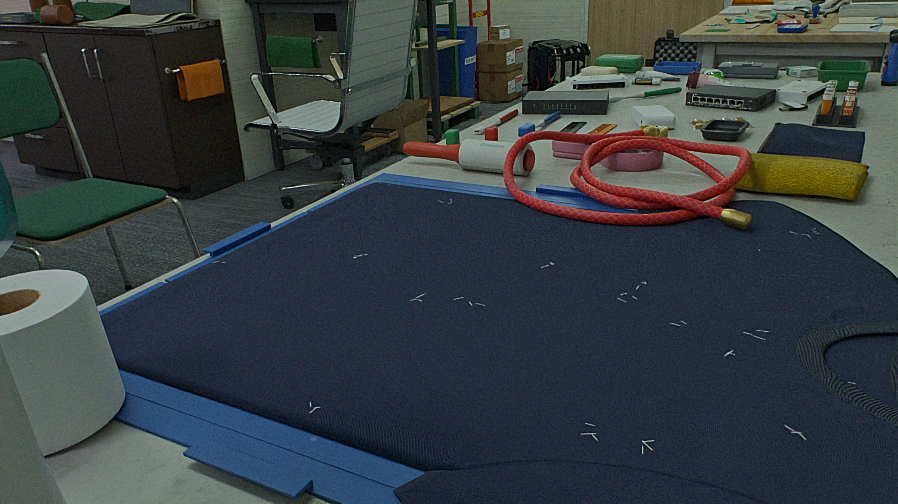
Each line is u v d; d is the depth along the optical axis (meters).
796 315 0.642
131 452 0.520
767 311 0.652
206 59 3.467
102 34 3.305
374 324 0.663
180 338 0.658
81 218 1.963
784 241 0.796
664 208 0.907
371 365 0.597
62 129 3.705
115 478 0.495
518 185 1.053
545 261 0.777
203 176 3.558
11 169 4.203
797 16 2.874
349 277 0.761
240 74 3.663
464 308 0.684
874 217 0.873
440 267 0.775
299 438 0.519
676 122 1.364
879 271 0.730
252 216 3.274
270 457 0.501
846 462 0.471
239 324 0.675
